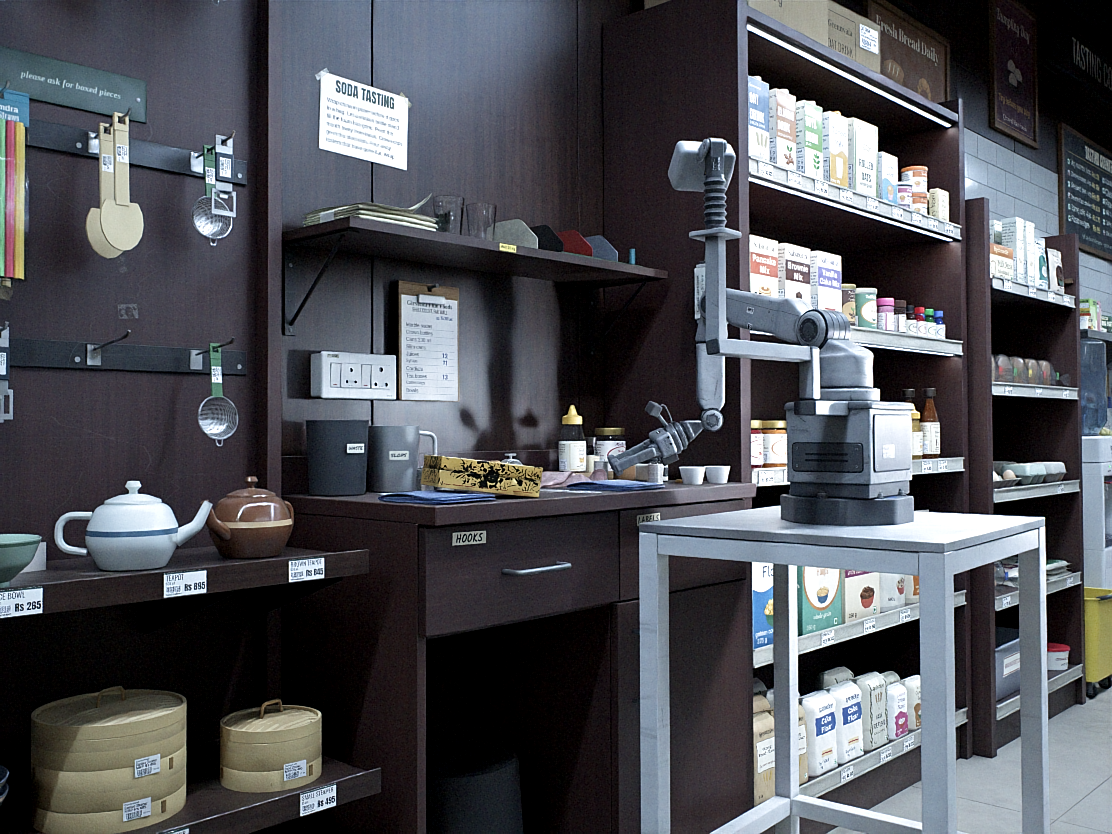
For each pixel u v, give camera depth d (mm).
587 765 2018
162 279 1762
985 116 4415
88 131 1671
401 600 1679
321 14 2026
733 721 2243
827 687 2720
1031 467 3599
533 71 2447
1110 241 5560
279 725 1580
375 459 1985
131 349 1715
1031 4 4838
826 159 2686
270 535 1627
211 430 1821
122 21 1721
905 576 3020
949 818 1559
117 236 1599
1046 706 1971
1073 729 3503
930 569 1575
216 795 1535
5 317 1582
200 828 1404
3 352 1486
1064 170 5054
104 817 1388
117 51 1714
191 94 1806
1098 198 5426
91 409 1672
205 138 1823
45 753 1397
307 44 2002
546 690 2094
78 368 1654
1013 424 3988
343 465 1878
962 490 3208
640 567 1901
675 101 2469
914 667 3303
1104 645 3935
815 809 2228
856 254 3457
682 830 2106
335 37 2049
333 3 2047
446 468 1742
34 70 1614
